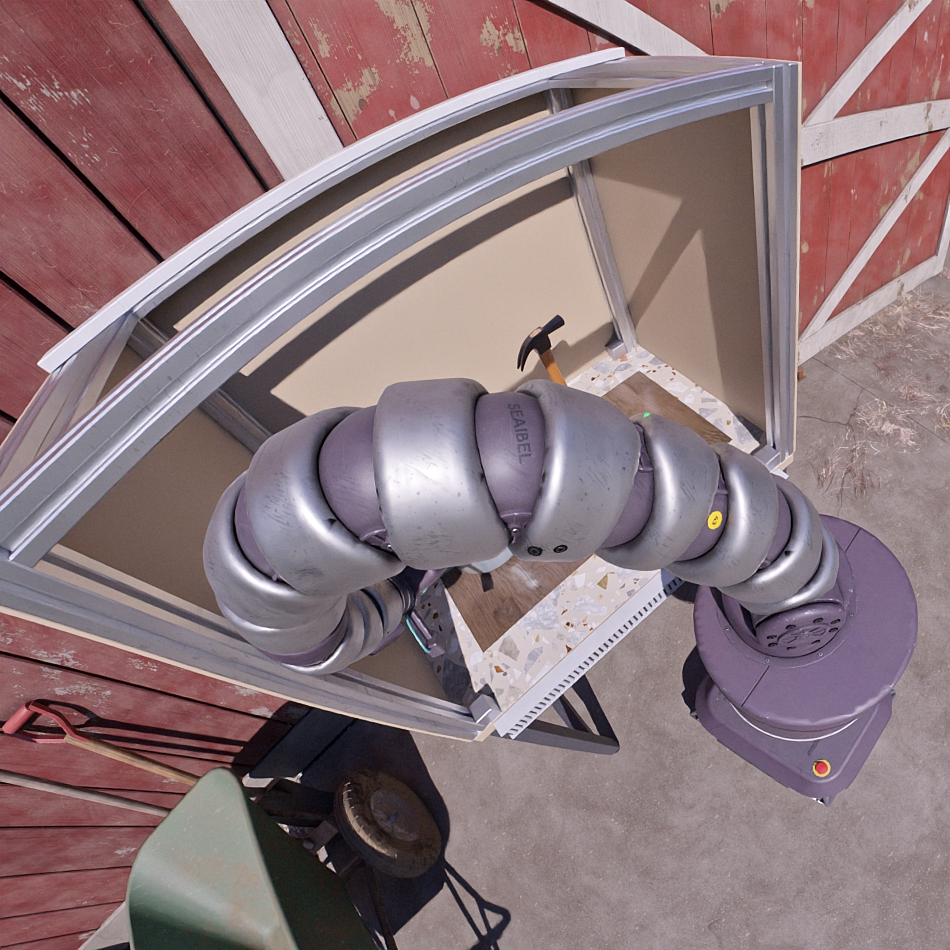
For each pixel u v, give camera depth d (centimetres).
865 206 176.6
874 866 119.2
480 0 49.9
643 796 131.3
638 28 71.7
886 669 54.3
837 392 215.0
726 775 135.0
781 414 85.0
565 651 78.3
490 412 21.2
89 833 57.7
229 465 47.2
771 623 45.3
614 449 24.9
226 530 15.9
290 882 64.4
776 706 52.5
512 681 75.2
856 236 186.7
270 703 102.3
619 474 25.1
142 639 20.3
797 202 52.8
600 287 102.1
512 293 86.1
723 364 95.0
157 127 30.4
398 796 114.9
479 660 77.0
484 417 21.0
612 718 144.0
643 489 27.9
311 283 22.0
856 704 52.4
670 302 92.5
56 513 13.2
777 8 88.2
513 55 61.5
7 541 11.4
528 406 22.7
